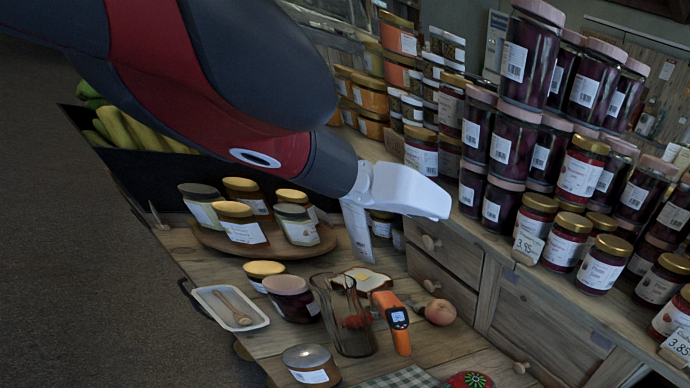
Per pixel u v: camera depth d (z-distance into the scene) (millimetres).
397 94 660
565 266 545
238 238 688
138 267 1342
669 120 5204
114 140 665
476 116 478
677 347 446
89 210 1496
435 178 686
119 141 666
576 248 516
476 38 6164
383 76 764
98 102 730
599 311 506
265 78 181
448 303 735
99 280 1242
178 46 151
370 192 376
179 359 1110
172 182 739
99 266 1288
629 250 465
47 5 121
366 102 731
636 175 505
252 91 181
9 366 943
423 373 651
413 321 757
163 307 1239
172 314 1229
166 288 1307
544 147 516
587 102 500
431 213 393
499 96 439
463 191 582
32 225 1336
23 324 1040
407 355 675
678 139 5263
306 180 325
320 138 305
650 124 5305
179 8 144
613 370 545
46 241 1299
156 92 208
